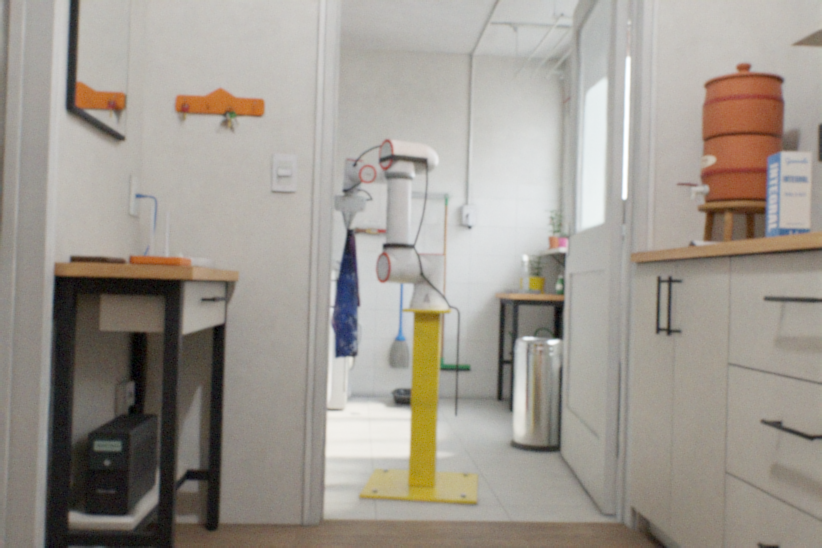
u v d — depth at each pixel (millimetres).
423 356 3036
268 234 2559
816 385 1568
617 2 2774
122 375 2402
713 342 2028
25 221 1747
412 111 5558
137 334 2450
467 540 2442
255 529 2486
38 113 1752
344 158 5524
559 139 5623
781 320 1706
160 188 2539
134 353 2449
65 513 1829
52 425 1824
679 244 2645
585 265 3242
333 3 2568
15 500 1738
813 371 1580
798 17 2609
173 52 2547
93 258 1857
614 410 2752
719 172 2399
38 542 1761
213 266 2547
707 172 2441
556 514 2755
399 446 3836
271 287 2557
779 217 1810
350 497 2893
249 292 2553
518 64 5611
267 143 2563
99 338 2177
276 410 2554
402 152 2973
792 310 1664
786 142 2658
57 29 1777
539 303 5047
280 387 2555
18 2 1741
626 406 2676
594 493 2914
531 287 5415
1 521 1724
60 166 1857
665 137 2647
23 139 1749
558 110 5625
